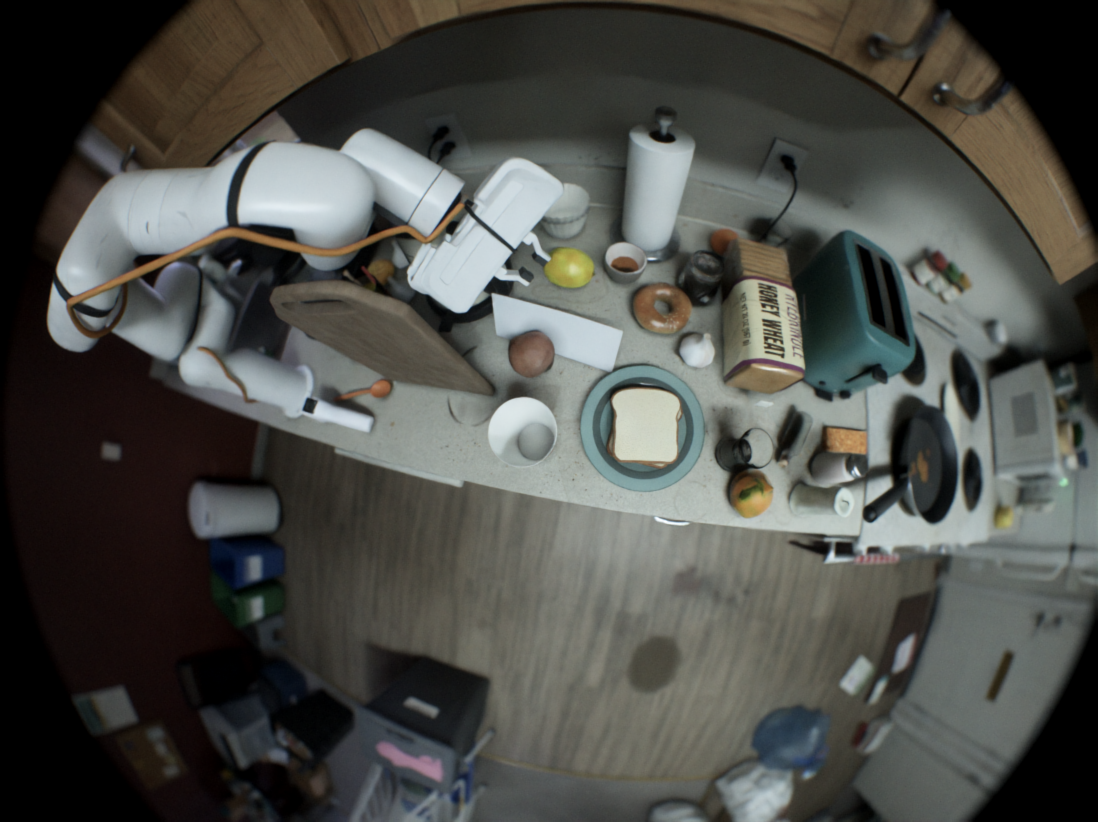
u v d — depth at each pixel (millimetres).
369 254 596
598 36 222
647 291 495
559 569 1328
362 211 175
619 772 1073
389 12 63
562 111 374
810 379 449
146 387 666
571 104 358
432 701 955
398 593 1367
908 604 1017
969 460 373
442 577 1365
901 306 292
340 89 271
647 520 1330
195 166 119
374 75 264
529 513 1383
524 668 1252
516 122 405
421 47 229
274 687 1034
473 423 519
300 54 69
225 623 1098
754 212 477
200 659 763
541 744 1154
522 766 1125
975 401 390
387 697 877
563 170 498
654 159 331
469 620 1317
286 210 132
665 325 486
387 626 1339
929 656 791
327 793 977
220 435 1226
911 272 380
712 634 1200
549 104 362
